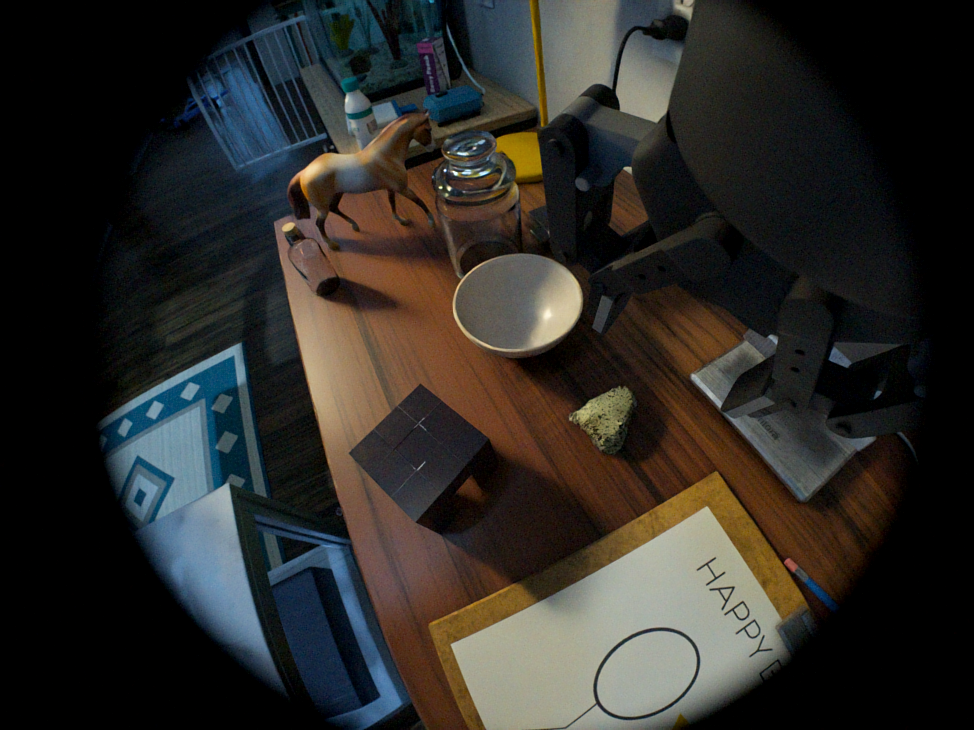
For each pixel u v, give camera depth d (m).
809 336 0.081
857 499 0.284
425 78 0.733
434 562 0.289
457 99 0.670
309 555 0.829
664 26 0.358
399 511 0.314
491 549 0.293
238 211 1.964
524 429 0.349
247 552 0.453
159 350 1.417
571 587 0.268
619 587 0.265
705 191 0.058
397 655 0.251
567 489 0.316
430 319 0.434
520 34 0.653
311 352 0.418
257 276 1.622
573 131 0.094
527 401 0.366
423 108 0.756
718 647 0.234
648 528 0.288
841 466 0.291
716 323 0.403
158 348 1.424
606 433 0.320
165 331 1.477
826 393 0.111
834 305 0.073
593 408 0.339
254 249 1.742
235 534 0.455
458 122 0.702
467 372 0.389
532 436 0.345
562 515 0.304
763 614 0.242
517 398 0.368
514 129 0.749
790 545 0.273
